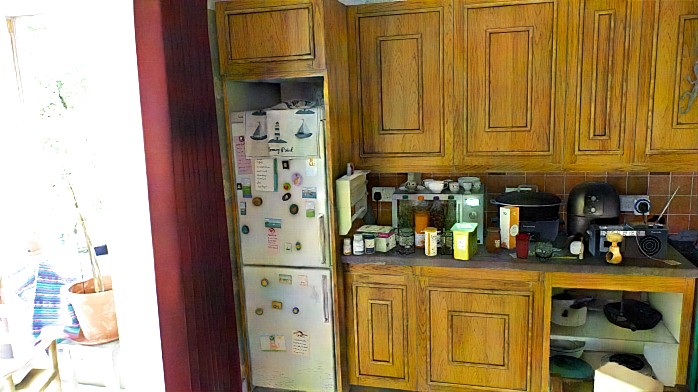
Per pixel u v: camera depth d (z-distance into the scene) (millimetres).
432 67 2849
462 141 2881
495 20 2723
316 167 2675
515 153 2813
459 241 2675
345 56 2907
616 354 3098
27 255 2866
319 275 2787
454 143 2894
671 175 2954
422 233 2887
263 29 2598
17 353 3126
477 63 2785
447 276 2790
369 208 3372
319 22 2519
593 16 2603
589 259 2606
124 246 2340
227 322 2577
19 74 2899
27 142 2923
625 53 2591
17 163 2946
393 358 2916
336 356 2923
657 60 2568
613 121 2669
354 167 3119
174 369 2164
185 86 2146
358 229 3000
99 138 2267
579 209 2839
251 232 2843
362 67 2946
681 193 2957
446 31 2794
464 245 2666
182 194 2136
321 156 2659
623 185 3027
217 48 2700
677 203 2972
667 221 3004
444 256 2753
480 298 2725
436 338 2828
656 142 2637
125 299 2394
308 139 2636
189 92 2183
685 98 2567
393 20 2855
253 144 2724
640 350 3171
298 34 2557
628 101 2634
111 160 2272
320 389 2917
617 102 2648
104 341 2486
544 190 3146
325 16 2543
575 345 3152
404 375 2915
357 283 2880
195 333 2242
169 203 2057
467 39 2773
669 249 2709
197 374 2272
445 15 2780
